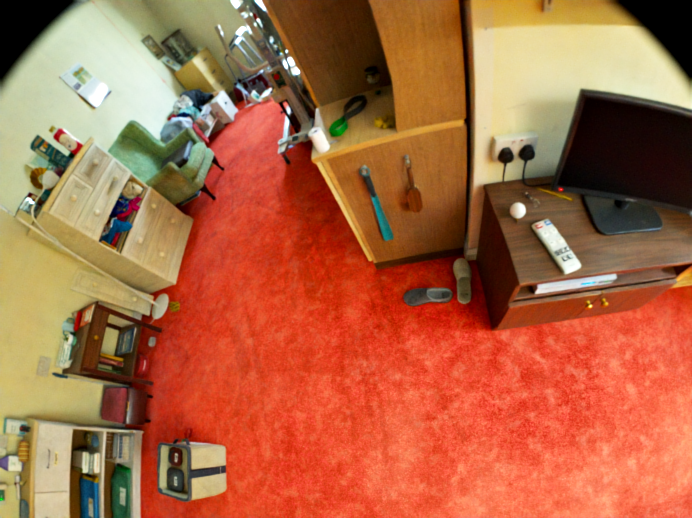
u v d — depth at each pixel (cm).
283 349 156.3
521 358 111.3
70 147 126.5
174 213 221.7
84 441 152.5
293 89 175.9
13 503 91.4
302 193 195.5
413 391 124.4
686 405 72.8
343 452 126.1
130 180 179.0
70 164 123.5
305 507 122.7
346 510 116.1
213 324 183.8
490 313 118.4
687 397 73.5
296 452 134.0
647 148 40.4
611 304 84.9
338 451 127.1
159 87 236.5
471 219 105.7
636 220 59.2
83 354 137.5
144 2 180.5
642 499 70.3
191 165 204.8
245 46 276.7
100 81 161.9
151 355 202.1
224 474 141.5
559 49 38.6
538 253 70.8
